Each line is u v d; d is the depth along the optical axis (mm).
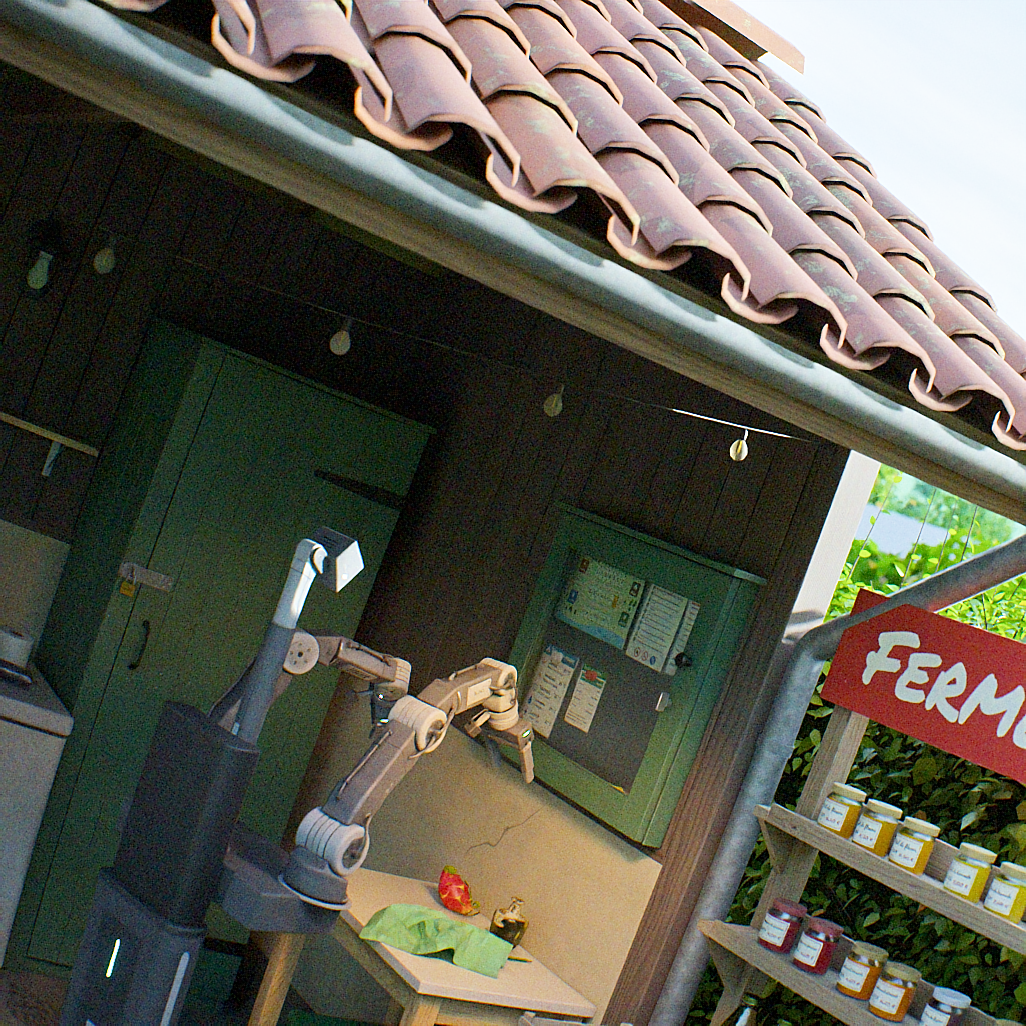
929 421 2718
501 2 3048
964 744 2920
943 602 3124
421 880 4009
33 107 3950
